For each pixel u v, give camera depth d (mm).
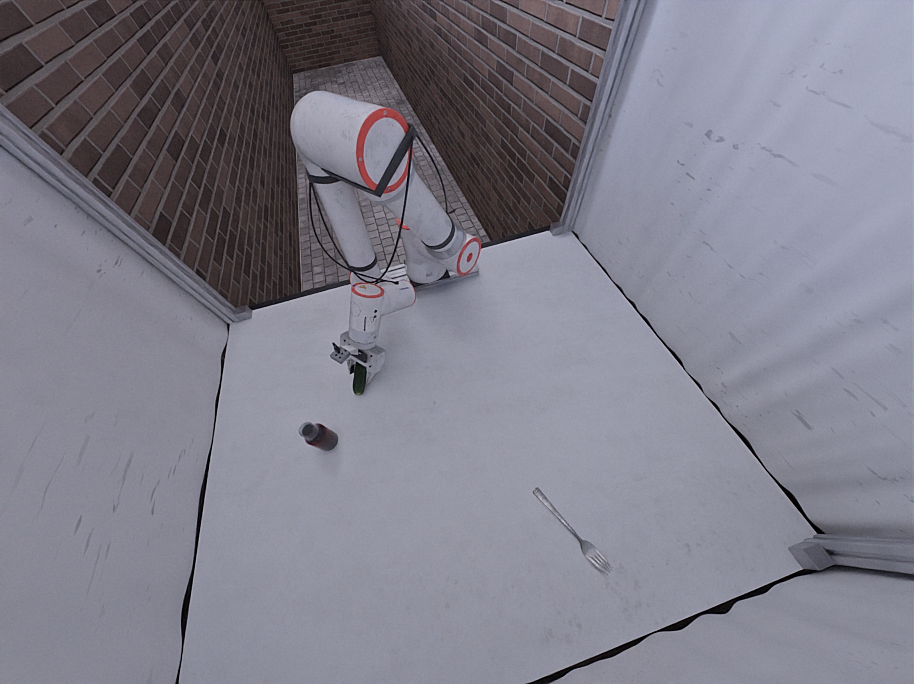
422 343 942
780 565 593
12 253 519
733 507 650
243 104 2231
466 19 1638
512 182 1694
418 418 814
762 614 509
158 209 1065
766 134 520
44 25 842
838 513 575
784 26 463
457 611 595
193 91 1559
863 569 540
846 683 334
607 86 763
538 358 882
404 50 3306
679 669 448
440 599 607
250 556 673
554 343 904
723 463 697
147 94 1192
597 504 674
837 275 480
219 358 968
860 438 512
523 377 853
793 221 516
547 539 647
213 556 679
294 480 753
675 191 715
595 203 989
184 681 572
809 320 535
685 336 803
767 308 590
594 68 913
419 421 809
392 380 881
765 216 554
